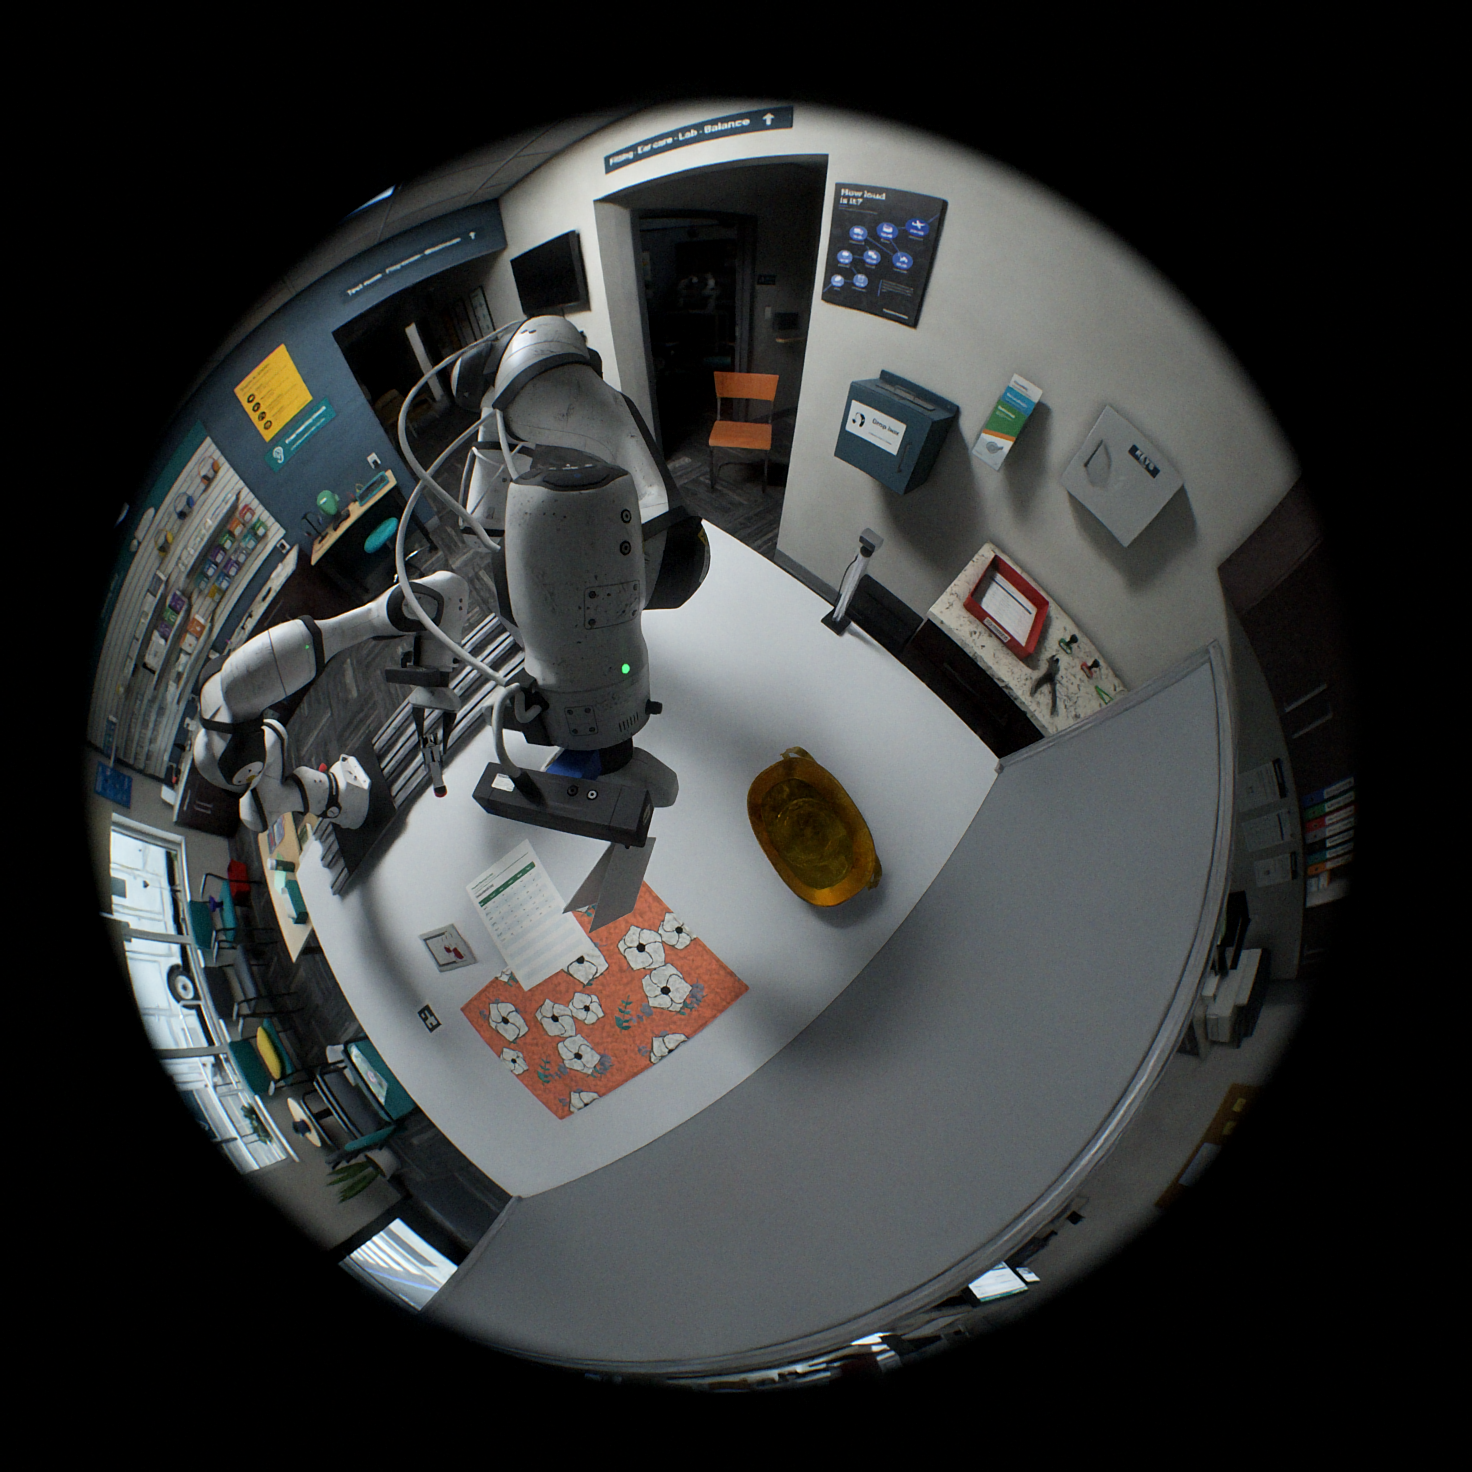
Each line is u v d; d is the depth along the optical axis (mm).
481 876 706
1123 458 356
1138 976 144
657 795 296
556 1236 219
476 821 746
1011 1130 134
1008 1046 230
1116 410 291
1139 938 171
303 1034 944
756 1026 623
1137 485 371
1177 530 355
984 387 572
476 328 1572
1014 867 481
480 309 1276
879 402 746
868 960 663
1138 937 173
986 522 954
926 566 1317
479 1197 746
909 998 457
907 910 694
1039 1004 240
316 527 1333
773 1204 215
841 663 871
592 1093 553
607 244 608
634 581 197
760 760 796
